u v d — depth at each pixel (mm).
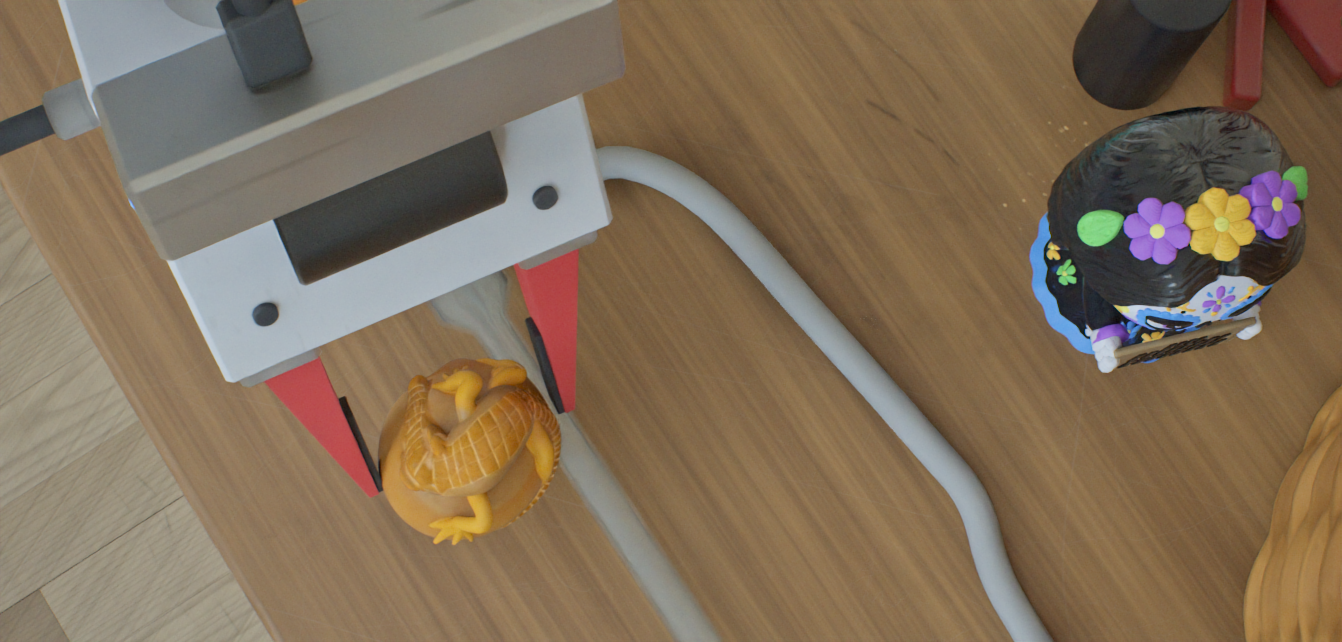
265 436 570
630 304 582
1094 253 511
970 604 564
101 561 1410
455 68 323
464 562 563
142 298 578
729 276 584
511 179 431
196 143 314
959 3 606
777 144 594
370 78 319
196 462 567
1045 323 584
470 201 409
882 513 569
